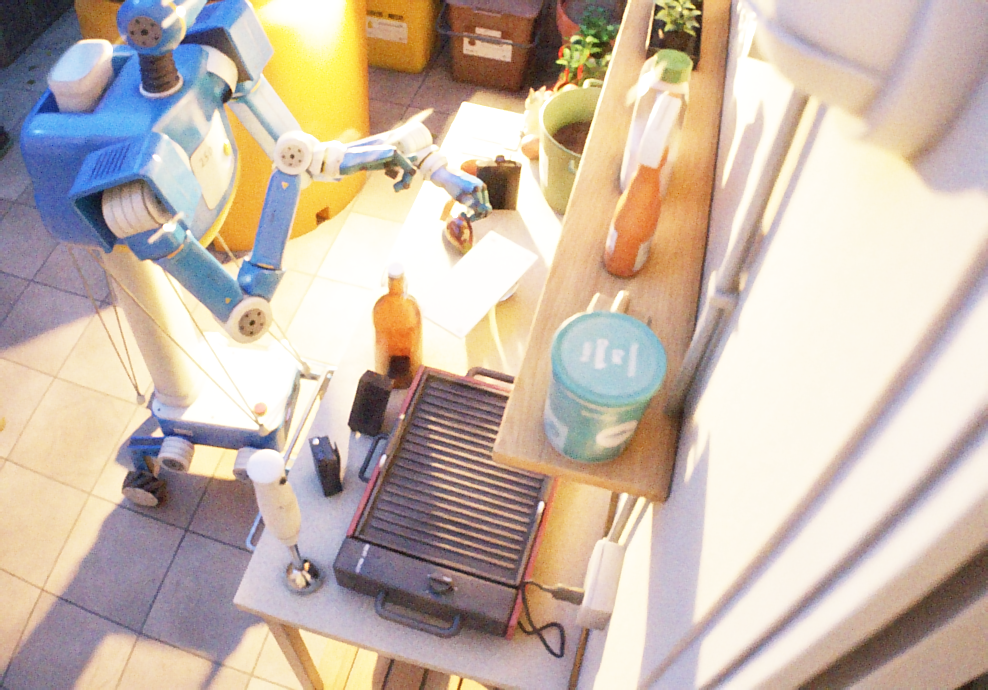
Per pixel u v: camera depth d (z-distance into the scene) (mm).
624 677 814
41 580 2084
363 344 1623
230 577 2166
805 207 563
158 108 1354
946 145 313
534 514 1333
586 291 1031
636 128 1087
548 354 967
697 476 737
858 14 297
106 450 2366
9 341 2574
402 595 1238
